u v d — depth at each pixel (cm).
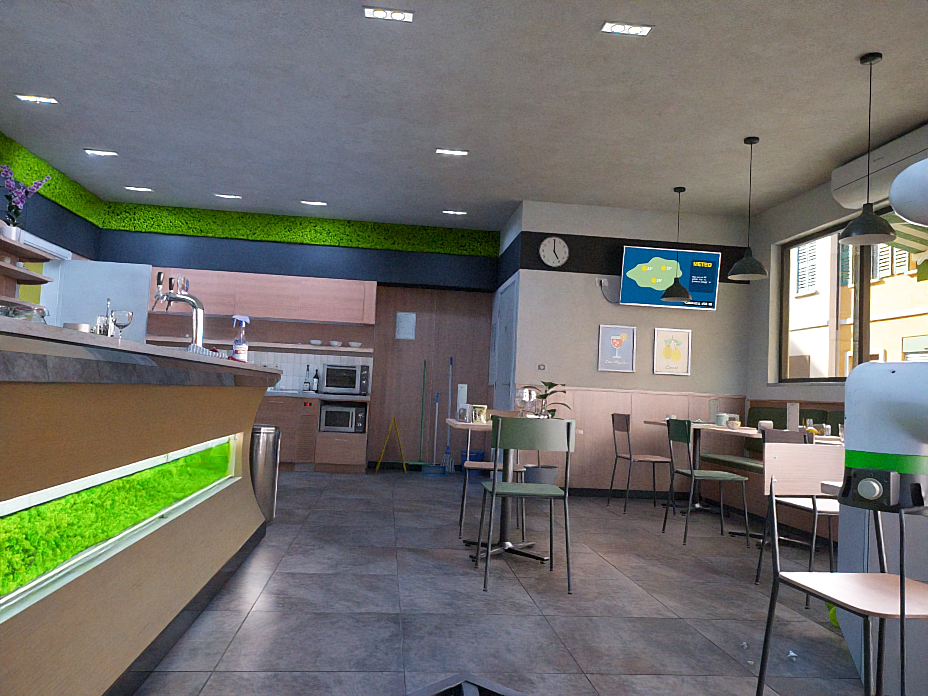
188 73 433.7
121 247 759.6
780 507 531.3
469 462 471.1
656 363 674.9
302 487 628.4
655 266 666.8
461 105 459.2
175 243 765.9
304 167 605.7
